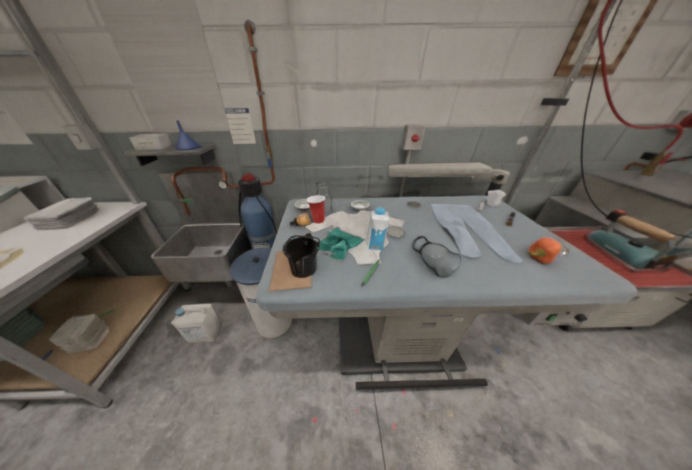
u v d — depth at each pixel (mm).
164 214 1381
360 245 781
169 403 1089
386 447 947
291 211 1011
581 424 1003
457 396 1100
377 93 1014
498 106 1054
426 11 853
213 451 942
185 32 875
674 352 1269
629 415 1029
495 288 609
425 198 1113
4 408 1080
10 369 1073
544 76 986
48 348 1160
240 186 1107
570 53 929
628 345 1306
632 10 853
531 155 1119
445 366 1127
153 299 1426
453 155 1192
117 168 1149
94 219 1125
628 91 1027
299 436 980
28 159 1162
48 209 1058
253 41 897
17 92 985
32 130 1079
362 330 1346
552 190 1331
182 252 1369
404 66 955
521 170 1174
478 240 801
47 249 913
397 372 1168
